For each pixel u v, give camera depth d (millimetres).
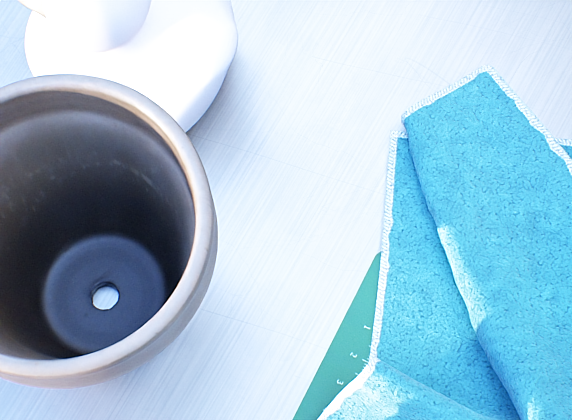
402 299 605
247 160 635
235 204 629
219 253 622
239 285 617
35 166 577
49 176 585
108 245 619
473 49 646
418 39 649
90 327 608
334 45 651
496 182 618
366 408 576
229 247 623
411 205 622
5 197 577
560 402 559
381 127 637
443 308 603
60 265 618
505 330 582
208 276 529
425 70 644
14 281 597
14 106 549
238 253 621
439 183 614
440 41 648
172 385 604
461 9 653
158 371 606
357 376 565
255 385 602
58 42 618
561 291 599
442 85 641
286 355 605
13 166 570
